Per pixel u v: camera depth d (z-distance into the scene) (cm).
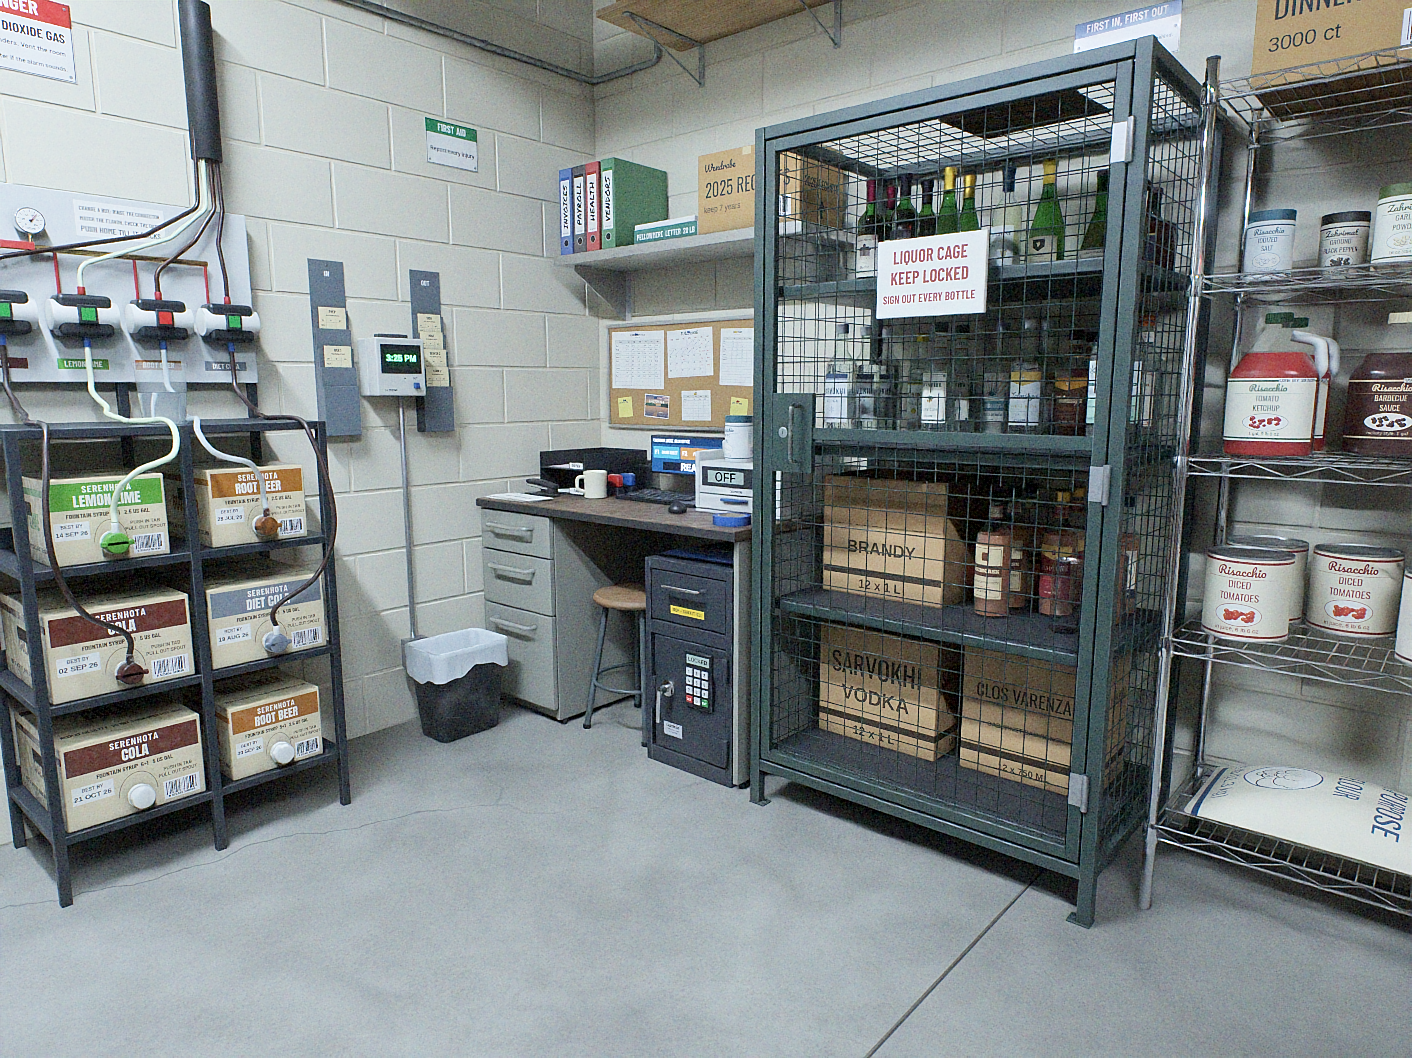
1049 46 235.6
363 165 280.2
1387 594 186.4
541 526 297.8
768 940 188.0
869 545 242.5
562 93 334.8
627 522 269.0
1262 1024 162.9
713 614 255.8
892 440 209.5
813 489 272.3
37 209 215.0
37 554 200.0
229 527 220.4
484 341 319.7
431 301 301.9
